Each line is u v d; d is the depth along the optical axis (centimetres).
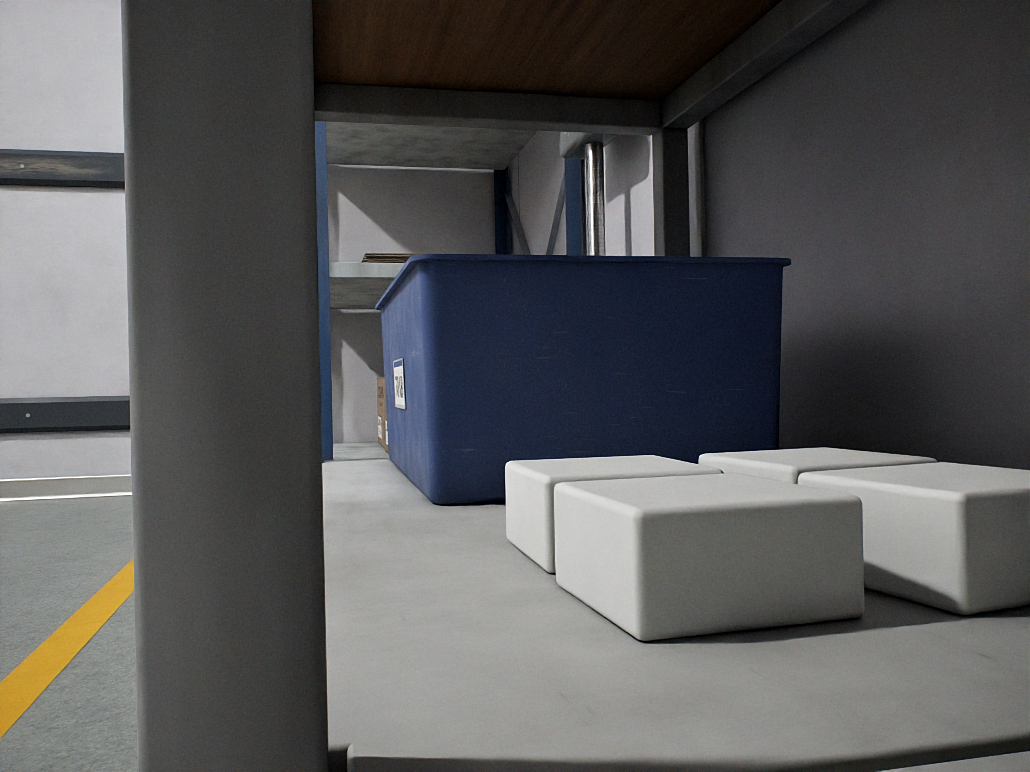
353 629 35.2
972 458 75.7
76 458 229.2
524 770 22.1
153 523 18.6
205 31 18.8
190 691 18.7
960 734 23.7
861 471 43.6
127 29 18.5
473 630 34.7
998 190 72.1
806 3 86.8
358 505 71.6
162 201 18.6
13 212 226.1
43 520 189.9
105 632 100.8
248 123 19.0
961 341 76.6
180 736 18.7
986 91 73.2
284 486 19.2
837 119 94.0
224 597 18.9
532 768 22.2
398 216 247.7
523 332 70.9
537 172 220.6
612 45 103.0
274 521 19.1
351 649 32.5
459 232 251.5
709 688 27.6
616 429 72.9
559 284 71.4
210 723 18.8
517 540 50.6
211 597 18.8
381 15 93.3
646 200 148.6
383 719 25.7
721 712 25.6
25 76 226.7
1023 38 69.3
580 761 22.5
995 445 73.0
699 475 43.3
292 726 19.2
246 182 19.0
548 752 23.1
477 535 56.3
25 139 226.7
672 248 123.7
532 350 71.1
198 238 18.8
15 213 226.2
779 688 27.5
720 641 32.6
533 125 120.8
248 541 19.0
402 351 87.1
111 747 68.2
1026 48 69.0
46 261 227.7
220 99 18.9
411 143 222.1
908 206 83.1
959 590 35.1
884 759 22.7
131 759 65.9
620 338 72.7
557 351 71.5
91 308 230.1
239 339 19.0
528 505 47.7
